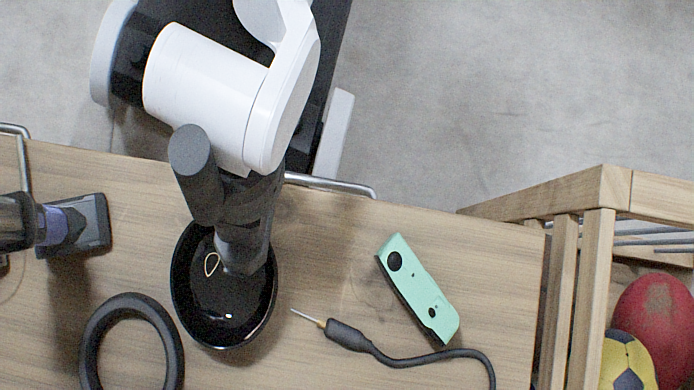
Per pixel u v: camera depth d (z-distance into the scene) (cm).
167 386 87.4
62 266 90.7
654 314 153.7
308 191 91.7
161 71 61.2
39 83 181.0
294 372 91.0
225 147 61.9
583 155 183.6
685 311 153.4
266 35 69.3
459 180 182.7
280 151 63.8
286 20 63.2
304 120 161.0
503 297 91.9
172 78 61.1
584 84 184.2
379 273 91.6
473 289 91.8
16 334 90.3
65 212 86.0
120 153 181.0
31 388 90.1
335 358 91.1
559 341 94.4
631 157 183.9
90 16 181.9
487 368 90.8
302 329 91.2
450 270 91.8
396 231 91.8
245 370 90.8
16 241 72.1
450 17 183.9
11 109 180.7
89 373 87.8
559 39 184.4
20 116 180.7
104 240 89.0
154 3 165.3
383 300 91.5
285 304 91.2
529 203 113.4
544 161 183.3
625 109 184.3
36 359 90.2
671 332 151.9
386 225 91.8
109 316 88.2
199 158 59.0
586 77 184.3
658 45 185.1
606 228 82.3
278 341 91.0
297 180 101.0
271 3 65.9
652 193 82.6
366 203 91.8
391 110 182.8
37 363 90.2
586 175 87.7
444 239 91.9
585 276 85.6
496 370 91.5
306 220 91.6
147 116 181.4
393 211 91.9
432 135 182.9
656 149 184.2
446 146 182.9
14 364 90.1
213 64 61.1
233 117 60.4
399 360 90.5
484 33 184.0
